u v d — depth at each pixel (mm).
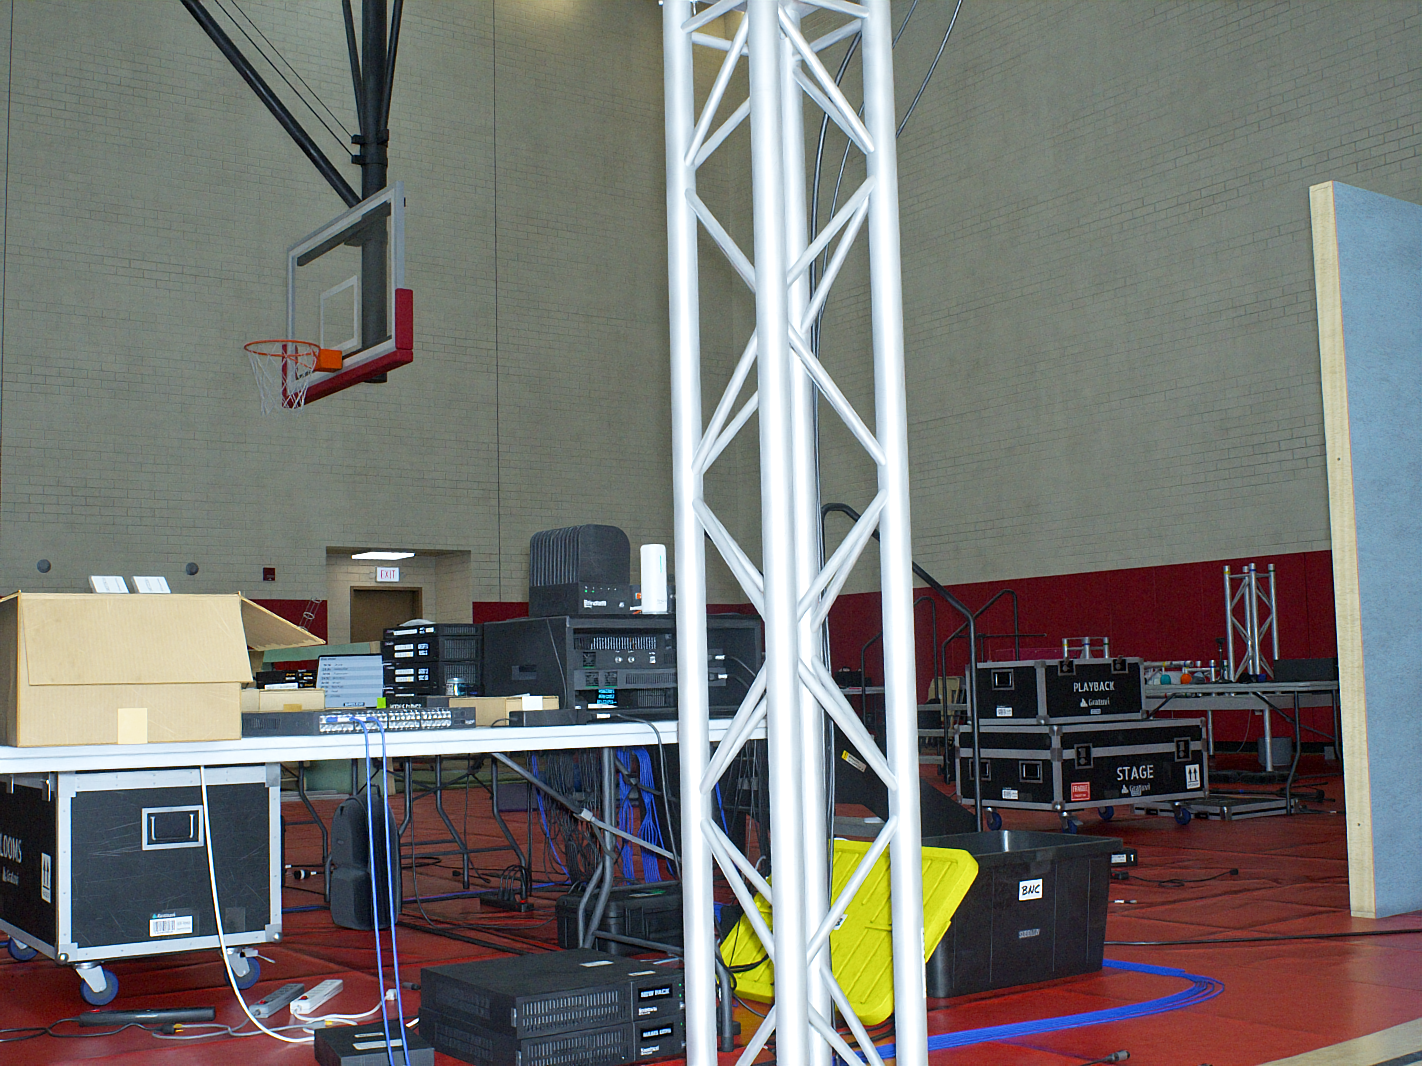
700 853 2681
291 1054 3717
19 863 4578
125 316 18636
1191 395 17109
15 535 17730
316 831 9808
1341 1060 3381
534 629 3685
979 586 19452
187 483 18896
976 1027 3840
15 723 2715
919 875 2633
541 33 22242
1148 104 17673
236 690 2878
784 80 2941
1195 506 17026
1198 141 17120
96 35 18696
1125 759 8503
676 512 2739
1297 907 5594
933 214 20376
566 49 22456
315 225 20093
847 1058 2538
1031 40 19104
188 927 4355
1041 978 4388
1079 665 8616
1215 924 5284
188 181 19200
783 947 2478
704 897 2677
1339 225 5492
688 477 2735
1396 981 4206
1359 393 5471
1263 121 16466
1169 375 17350
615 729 3485
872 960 3989
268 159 19806
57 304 18199
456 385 21038
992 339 19487
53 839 4241
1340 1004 3946
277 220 19810
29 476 17869
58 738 2722
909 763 2641
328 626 20836
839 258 2826
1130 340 17792
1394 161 15261
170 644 2775
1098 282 18182
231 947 4478
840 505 6551
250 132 19699
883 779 2635
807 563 2863
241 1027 4021
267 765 4515
